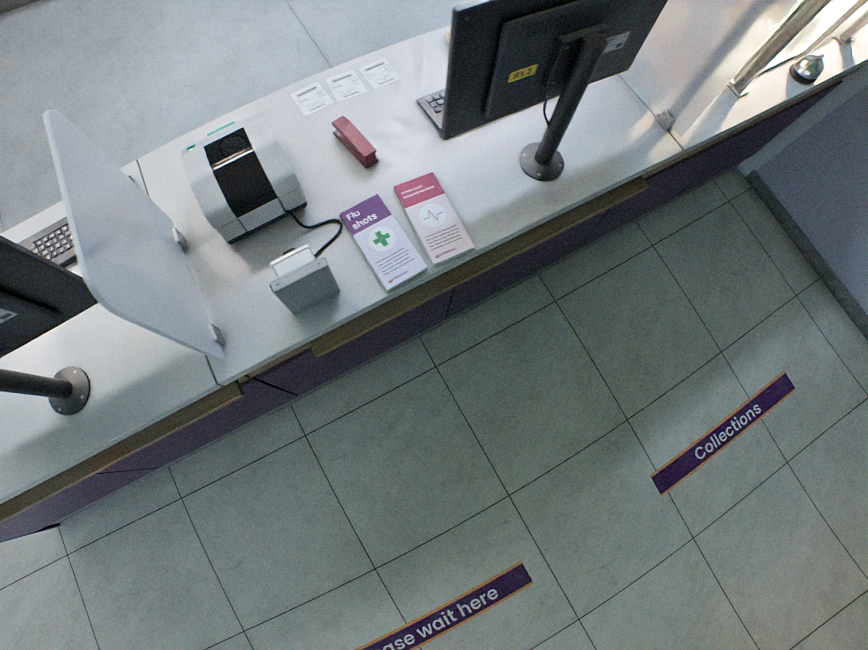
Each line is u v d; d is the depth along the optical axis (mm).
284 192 851
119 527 1598
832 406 1731
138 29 2322
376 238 914
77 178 535
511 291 1870
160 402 836
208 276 907
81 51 2281
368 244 910
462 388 1762
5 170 2056
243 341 870
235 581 1555
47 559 1555
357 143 938
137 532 1595
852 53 1109
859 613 1508
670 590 1539
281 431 1714
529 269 1638
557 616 1523
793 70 1074
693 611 1515
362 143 938
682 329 1828
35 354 859
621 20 670
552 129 847
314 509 1636
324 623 1518
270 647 1489
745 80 1022
